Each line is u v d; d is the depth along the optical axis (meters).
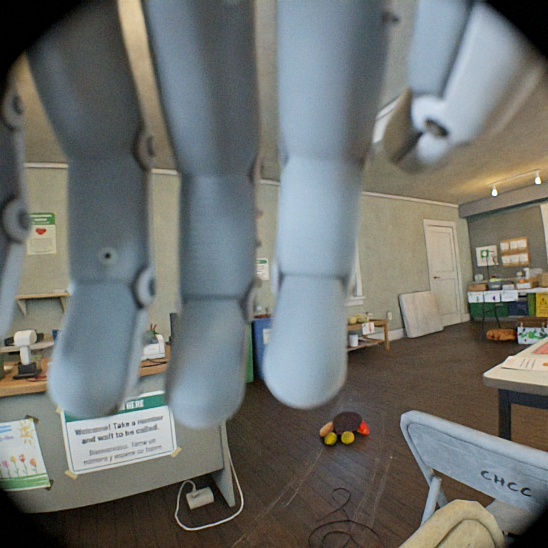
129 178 0.052
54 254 2.868
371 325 4.158
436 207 5.977
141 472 1.150
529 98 2.340
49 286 2.831
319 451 1.794
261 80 2.093
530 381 0.664
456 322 6.064
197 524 1.220
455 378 2.817
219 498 1.404
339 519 1.196
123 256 0.051
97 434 1.086
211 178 0.055
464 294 6.272
